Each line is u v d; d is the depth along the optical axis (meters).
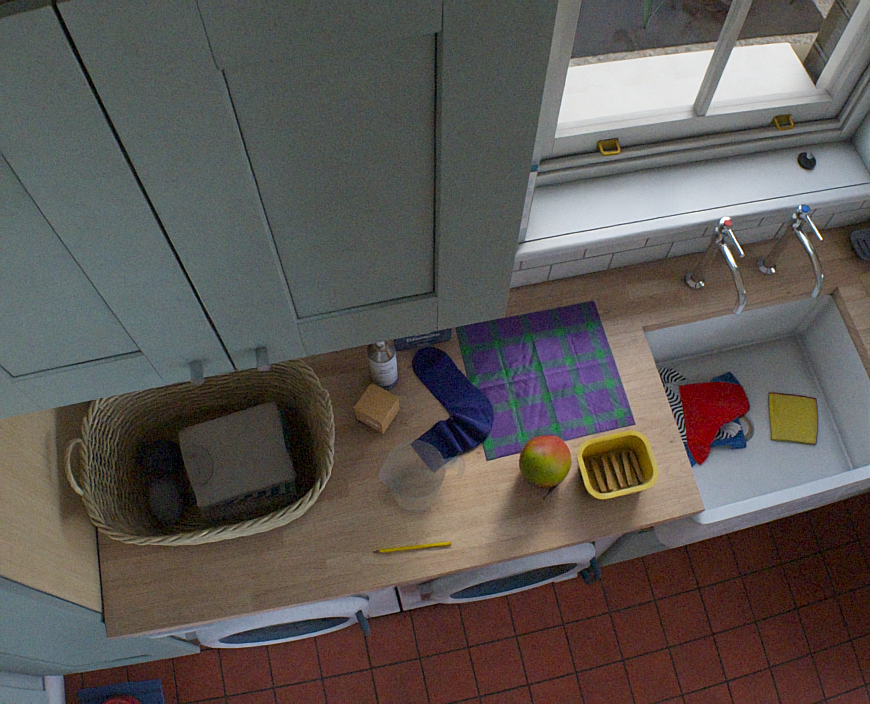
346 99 0.766
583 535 1.634
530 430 1.732
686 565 2.492
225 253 0.940
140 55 0.647
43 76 0.637
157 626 1.555
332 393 1.772
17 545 1.251
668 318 1.847
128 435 1.669
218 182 0.822
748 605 2.432
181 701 2.320
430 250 1.050
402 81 0.760
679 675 2.345
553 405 1.756
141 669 2.359
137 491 1.667
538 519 1.649
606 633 2.406
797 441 1.988
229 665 2.369
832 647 2.365
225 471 1.585
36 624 1.455
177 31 0.634
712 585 2.463
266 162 0.823
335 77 0.736
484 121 0.829
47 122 0.686
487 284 1.152
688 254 1.922
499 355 1.808
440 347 1.818
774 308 1.926
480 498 1.670
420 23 0.689
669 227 1.731
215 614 1.567
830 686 2.312
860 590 2.439
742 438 1.992
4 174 0.739
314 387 1.564
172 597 1.581
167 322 1.050
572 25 1.383
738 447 1.983
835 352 1.950
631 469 1.690
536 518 1.650
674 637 2.396
